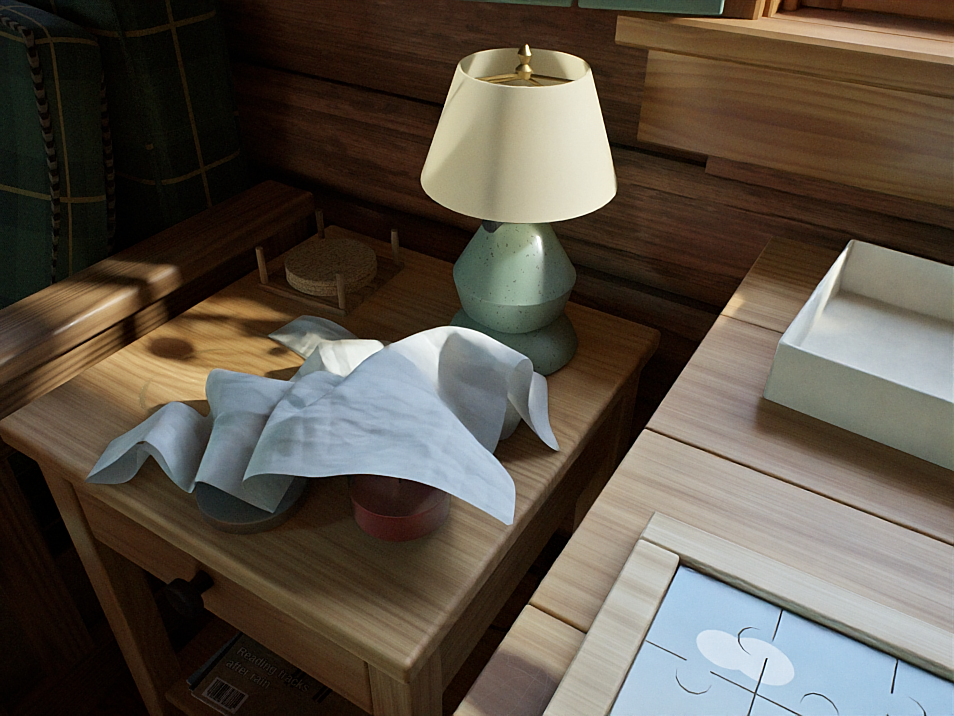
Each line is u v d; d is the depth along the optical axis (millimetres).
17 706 890
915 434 462
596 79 747
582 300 898
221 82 903
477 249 701
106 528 716
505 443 665
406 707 561
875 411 470
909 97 600
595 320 817
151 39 809
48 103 767
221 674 933
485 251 693
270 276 865
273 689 918
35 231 821
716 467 460
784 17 638
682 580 382
